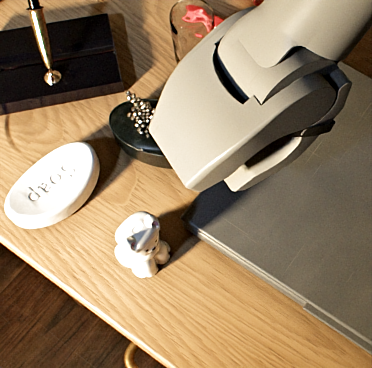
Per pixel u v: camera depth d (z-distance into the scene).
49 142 0.586
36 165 0.546
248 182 0.453
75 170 0.545
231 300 0.531
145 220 0.478
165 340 0.513
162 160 0.566
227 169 0.409
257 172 0.446
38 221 0.526
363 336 0.497
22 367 1.195
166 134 0.423
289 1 0.363
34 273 1.277
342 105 0.421
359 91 0.601
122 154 0.586
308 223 0.537
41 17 0.559
